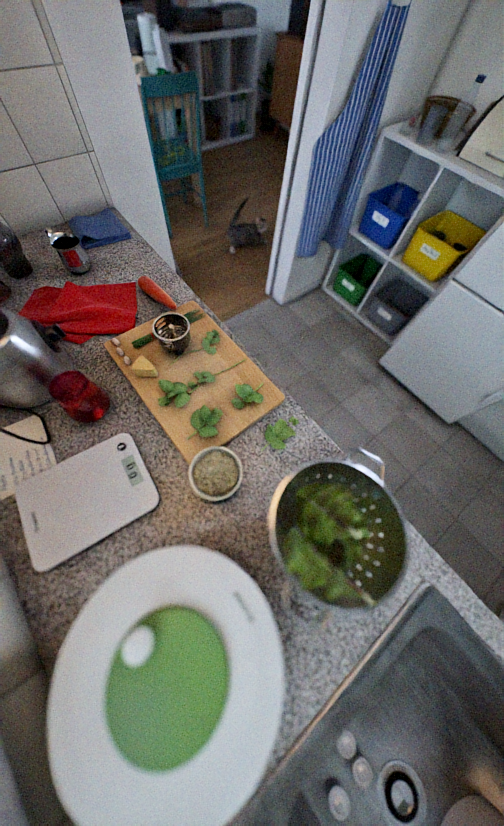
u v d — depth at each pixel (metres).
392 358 1.643
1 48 0.535
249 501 0.485
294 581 0.349
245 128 3.178
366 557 0.457
